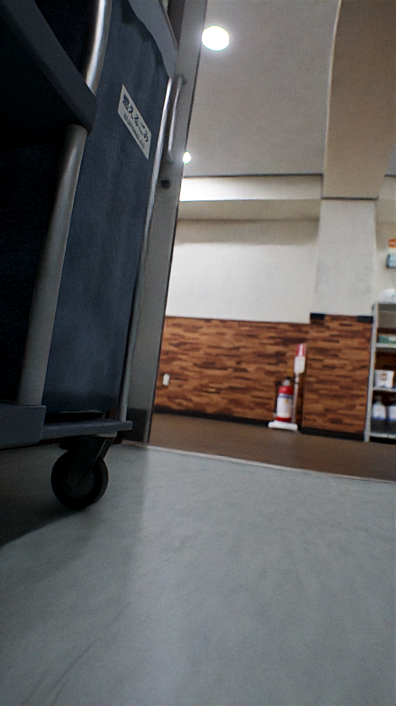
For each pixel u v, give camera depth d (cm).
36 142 47.1
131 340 66.8
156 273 148.8
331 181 311.4
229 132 300.8
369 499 91.3
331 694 25.2
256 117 280.0
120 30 53.2
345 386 314.0
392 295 326.7
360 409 309.1
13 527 48.8
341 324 320.9
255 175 354.1
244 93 256.9
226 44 217.5
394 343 321.8
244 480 98.3
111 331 61.3
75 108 40.6
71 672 24.4
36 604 31.7
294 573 45.1
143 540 50.7
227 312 386.8
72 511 58.9
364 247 325.3
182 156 152.8
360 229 327.9
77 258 50.7
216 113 280.6
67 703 22.3
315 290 330.0
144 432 141.6
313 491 94.3
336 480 113.7
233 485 90.9
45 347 41.1
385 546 57.3
